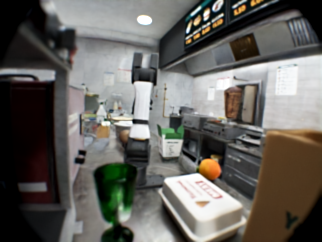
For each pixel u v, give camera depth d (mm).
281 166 196
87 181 474
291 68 1849
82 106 621
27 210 246
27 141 284
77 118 515
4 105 258
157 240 278
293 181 178
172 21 2769
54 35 159
